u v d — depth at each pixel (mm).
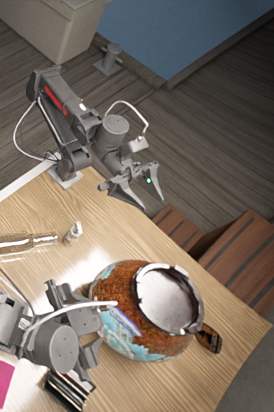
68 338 461
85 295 856
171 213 1687
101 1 2352
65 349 454
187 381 775
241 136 2383
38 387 745
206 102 2553
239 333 836
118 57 2725
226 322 846
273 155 2302
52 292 603
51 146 2249
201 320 585
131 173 723
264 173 2219
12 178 2092
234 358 809
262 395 1366
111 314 654
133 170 724
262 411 1330
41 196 1004
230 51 2885
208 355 805
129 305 629
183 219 1672
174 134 2364
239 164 2249
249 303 1184
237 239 1308
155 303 613
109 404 739
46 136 2294
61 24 2395
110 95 2542
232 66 2784
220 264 1249
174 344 613
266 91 2631
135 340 626
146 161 2222
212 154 2284
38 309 831
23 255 902
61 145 927
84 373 536
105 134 720
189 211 2036
